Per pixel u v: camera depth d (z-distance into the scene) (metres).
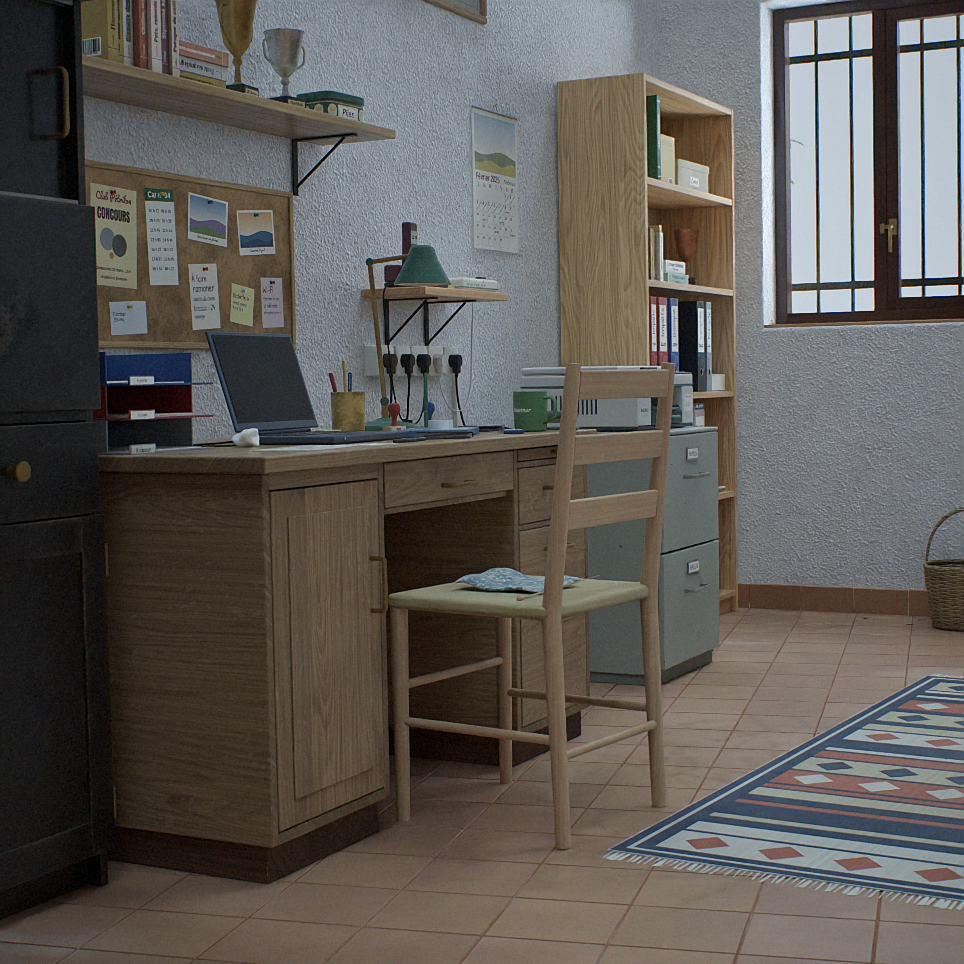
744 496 6.253
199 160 3.793
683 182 5.814
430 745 3.842
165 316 3.666
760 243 6.166
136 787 3.004
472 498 3.557
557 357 5.519
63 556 2.783
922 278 6.146
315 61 4.212
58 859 2.768
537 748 3.857
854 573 6.076
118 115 3.540
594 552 4.757
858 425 6.036
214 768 2.920
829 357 6.070
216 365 3.389
